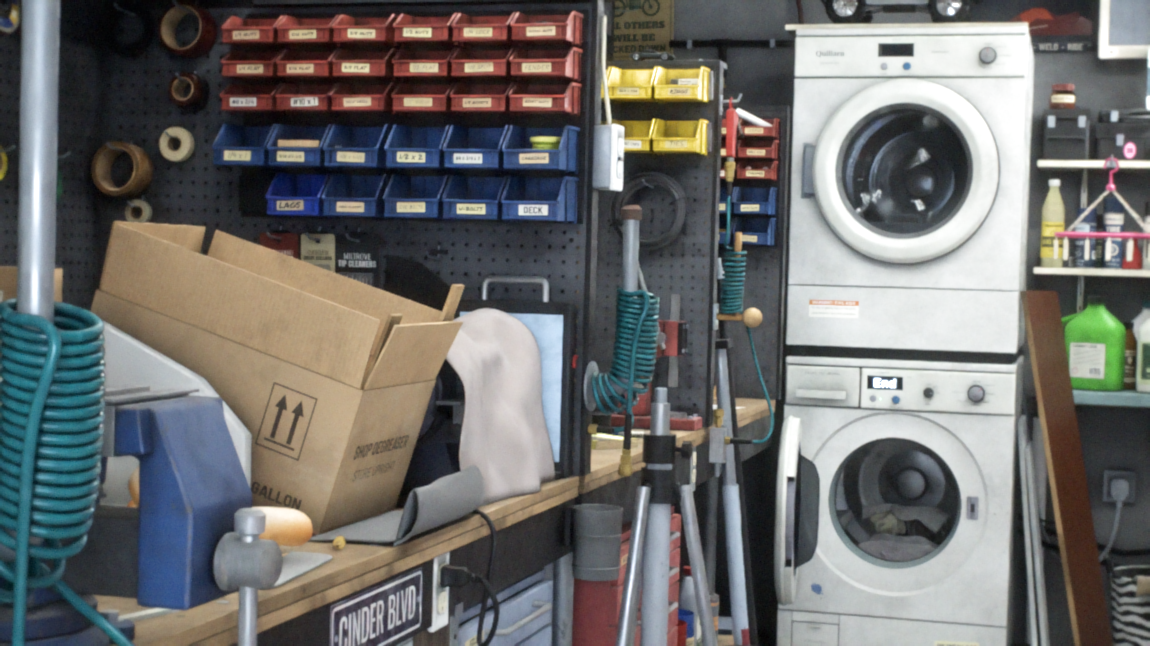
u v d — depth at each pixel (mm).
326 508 2322
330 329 2311
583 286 3066
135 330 2393
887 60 5347
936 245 5273
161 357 2350
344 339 2306
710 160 4087
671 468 3141
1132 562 6053
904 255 5301
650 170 4126
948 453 5340
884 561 5442
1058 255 5833
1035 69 6105
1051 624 6131
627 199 4106
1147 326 5638
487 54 3087
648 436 3126
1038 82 6103
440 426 2682
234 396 2355
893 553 5546
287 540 2070
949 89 5271
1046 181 6103
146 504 1484
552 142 3002
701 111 4090
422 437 2648
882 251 5318
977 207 5238
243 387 2351
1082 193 6057
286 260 2632
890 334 5369
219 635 1796
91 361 1306
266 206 3212
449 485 2402
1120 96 6031
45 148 1310
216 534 1517
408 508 2262
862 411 5397
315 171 3194
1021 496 6149
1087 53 6057
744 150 4950
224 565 1506
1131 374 5798
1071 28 6055
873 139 5921
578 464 3075
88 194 3278
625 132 4128
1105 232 5815
